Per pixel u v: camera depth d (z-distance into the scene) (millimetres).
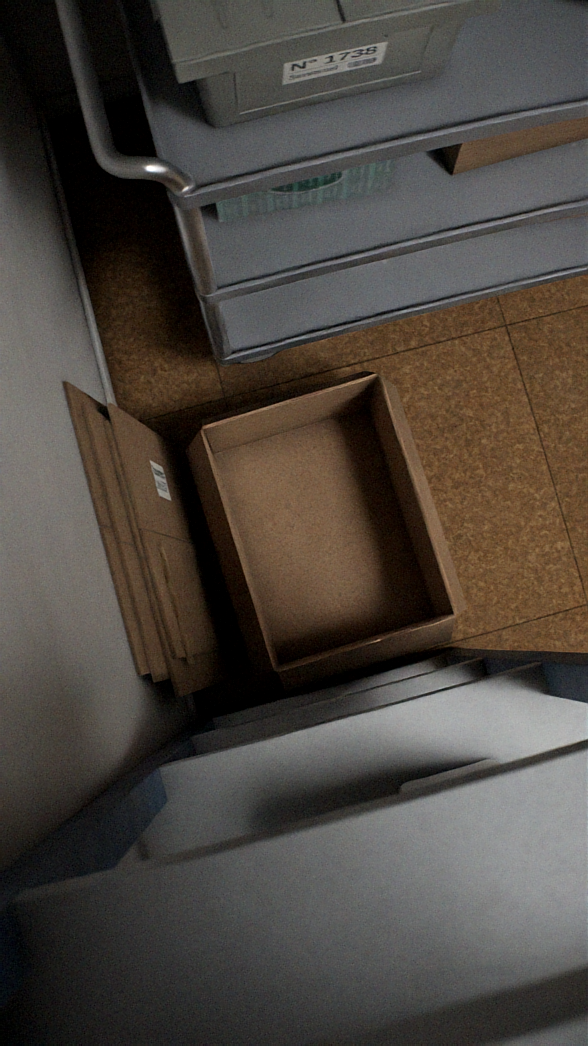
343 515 2000
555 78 1187
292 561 1994
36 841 755
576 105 1162
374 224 1532
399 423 1802
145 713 1427
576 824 529
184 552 1842
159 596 1580
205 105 1122
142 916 525
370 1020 522
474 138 1191
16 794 740
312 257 1528
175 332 2029
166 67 1187
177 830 1119
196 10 968
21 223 1461
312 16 968
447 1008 237
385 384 1792
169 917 525
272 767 1124
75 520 1292
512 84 1186
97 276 2037
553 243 1889
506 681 1130
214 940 524
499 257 1886
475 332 2031
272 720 1484
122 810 870
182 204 1176
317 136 1181
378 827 528
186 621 1705
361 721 1127
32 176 1703
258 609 1755
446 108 1184
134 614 1494
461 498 2009
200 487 1870
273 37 968
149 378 2023
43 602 998
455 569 2000
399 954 524
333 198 1524
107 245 2041
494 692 1130
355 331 2030
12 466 1018
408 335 2030
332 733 1126
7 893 549
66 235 1971
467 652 1719
